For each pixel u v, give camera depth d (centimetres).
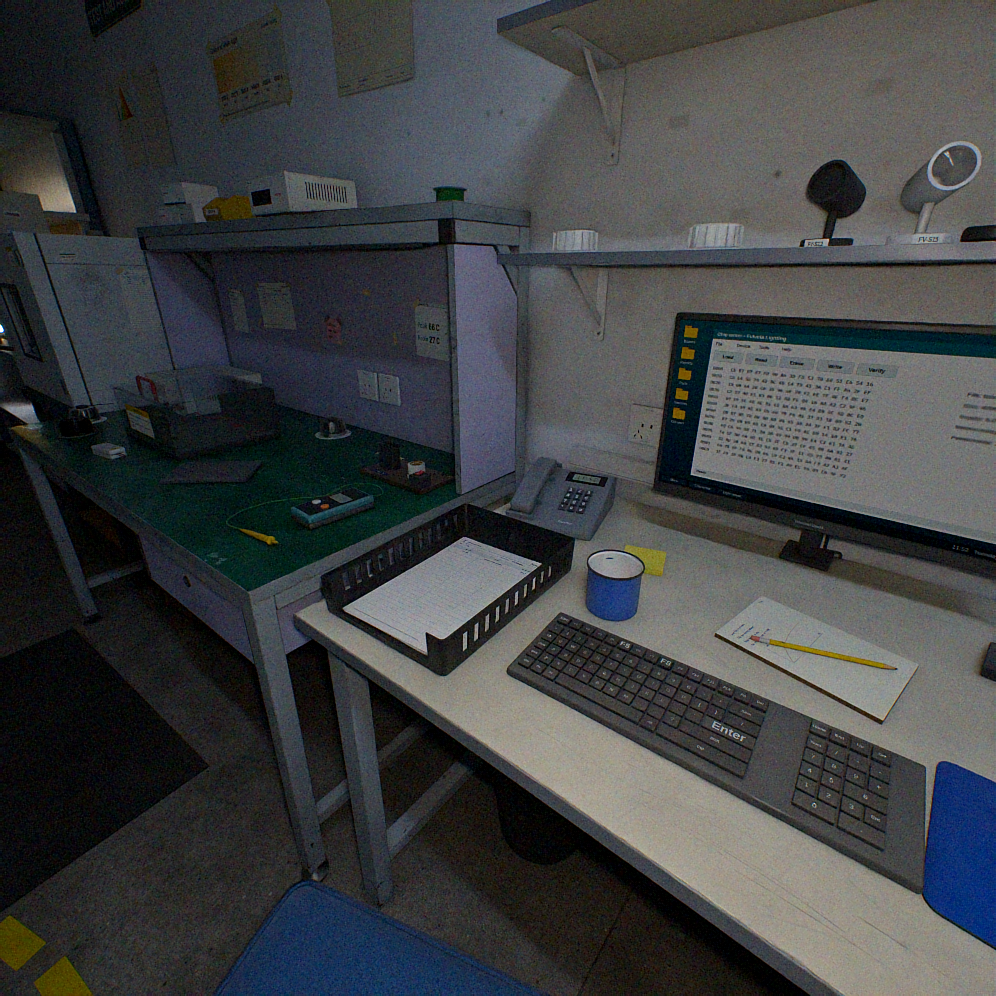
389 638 75.1
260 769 141.4
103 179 245.8
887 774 53.5
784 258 69.3
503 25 82.8
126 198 237.6
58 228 294.3
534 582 88.2
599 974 101.3
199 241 158.8
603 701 62.7
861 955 41.6
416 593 85.0
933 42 72.6
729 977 101.2
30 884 115.7
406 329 145.2
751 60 85.0
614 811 51.9
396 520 109.1
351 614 79.9
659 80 93.7
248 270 185.1
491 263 110.0
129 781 138.0
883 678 68.3
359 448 152.8
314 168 155.8
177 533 103.2
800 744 57.2
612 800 53.0
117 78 208.8
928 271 79.7
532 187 114.8
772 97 84.8
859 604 84.5
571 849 119.4
